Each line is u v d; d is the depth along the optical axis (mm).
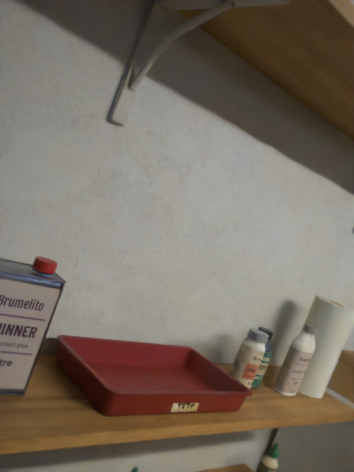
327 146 1189
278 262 1208
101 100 784
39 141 741
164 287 994
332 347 1168
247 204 1074
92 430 670
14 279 635
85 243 846
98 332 924
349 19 632
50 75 721
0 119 696
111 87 788
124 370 905
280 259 1210
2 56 673
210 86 911
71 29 720
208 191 989
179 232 974
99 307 907
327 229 1299
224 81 929
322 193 1235
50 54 712
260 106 1007
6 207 740
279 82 997
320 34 701
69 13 711
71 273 847
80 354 867
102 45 757
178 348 1020
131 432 710
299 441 1369
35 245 789
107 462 1047
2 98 689
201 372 1006
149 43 792
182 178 937
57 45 714
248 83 968
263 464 1272
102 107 789
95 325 914
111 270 899
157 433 747
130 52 790
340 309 1159
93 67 759
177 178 929
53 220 795
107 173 831
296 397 1135
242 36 822
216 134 956
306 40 740
